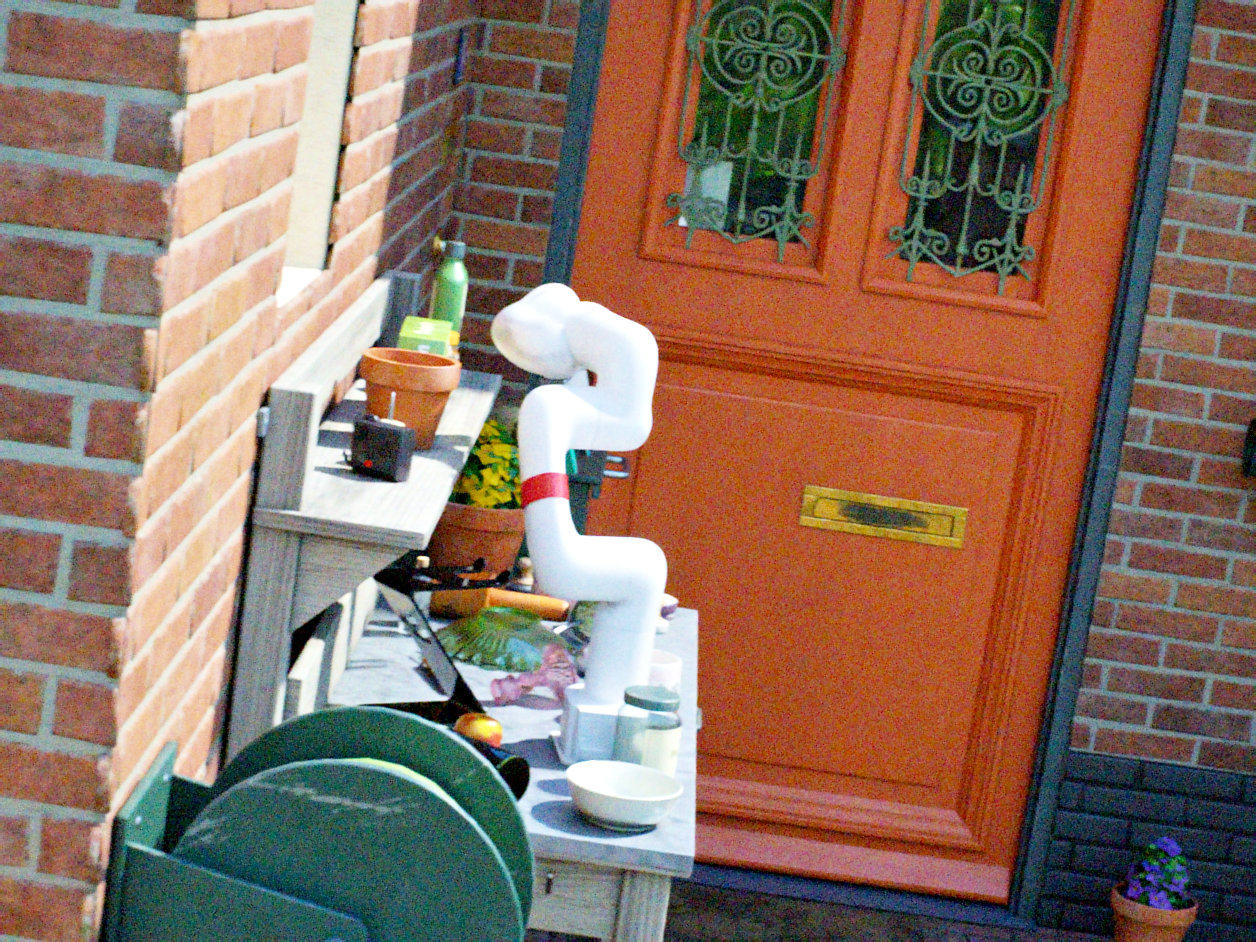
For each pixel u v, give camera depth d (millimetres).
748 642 5870
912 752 5904
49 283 2442
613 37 5650
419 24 4381
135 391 2460
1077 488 5792
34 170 2425
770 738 5905
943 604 5847
